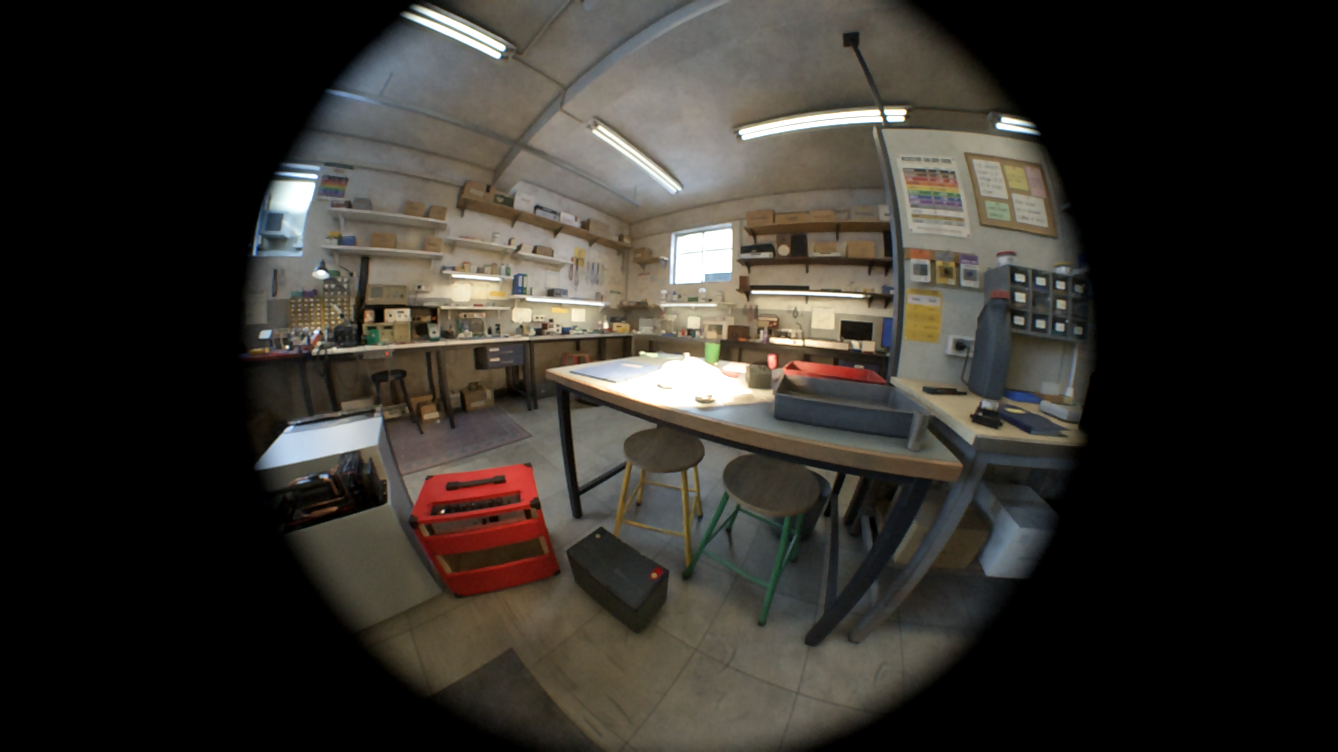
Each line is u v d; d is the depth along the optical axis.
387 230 1.220
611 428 2.007
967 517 0.327
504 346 1.926
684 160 2.113
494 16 0.394
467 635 0.290
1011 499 0.257
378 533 0.284
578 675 0.283
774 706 0.190
